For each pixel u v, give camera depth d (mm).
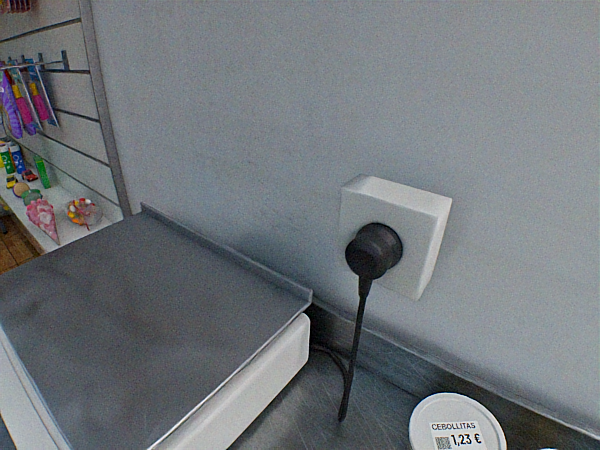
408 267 270
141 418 243
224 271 410
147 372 281
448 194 293
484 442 277
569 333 267
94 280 386
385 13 262
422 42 254
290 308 358
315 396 386
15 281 375
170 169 559
